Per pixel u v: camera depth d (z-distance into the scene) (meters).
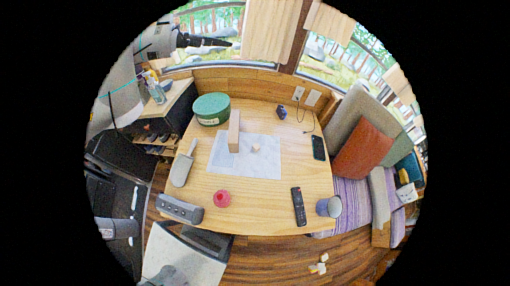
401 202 0.572
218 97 0.461
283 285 0.591
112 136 0.355
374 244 0.642
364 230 0.840
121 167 0.470
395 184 0.640
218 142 0.452
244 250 0.738
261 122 0.525
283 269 0.675
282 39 0.255
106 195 0.514
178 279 0.203
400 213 0.492
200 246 0.474
